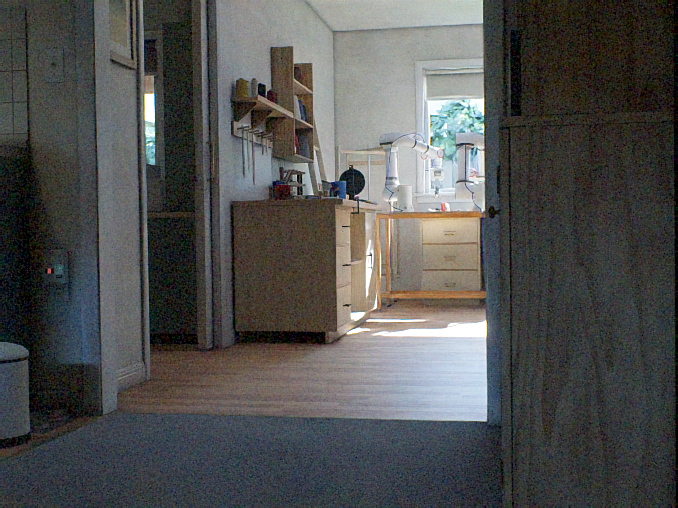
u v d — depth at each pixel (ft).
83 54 10.164
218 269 16.090
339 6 23.952
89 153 10.196
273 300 16.703
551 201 5.341
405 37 26.566
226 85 16.611
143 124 12.660
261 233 16.709
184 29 16.696
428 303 24.822
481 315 21.693
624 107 5.252
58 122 10.292
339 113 26.981
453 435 9.042
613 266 5.288
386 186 23.834
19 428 8.897
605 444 5.324
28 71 10.341
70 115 10.263
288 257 16.629
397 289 26.814
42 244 10.369
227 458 8.247
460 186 23.100
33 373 10.434
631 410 5.292
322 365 13.920
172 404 10.903
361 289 19.996
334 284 16.488
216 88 16.021
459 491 7.100
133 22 12.300
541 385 5.381
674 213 5.222
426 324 19.791
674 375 5.244
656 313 5.252
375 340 17.017
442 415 10.027
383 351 15.442
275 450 8.524
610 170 5.276
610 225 5.285
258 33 18.798
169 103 16.787
